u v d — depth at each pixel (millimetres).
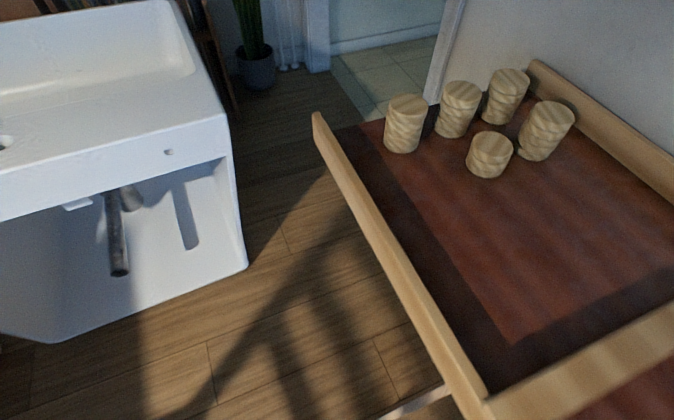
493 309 339
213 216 1261
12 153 582
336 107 1688
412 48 2044
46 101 958
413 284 310
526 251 380
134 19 958
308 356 992
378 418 904
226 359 982
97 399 915
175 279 1109
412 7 1949
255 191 1357
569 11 506
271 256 1185
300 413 907
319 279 1138
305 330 1037
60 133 614
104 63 1007
